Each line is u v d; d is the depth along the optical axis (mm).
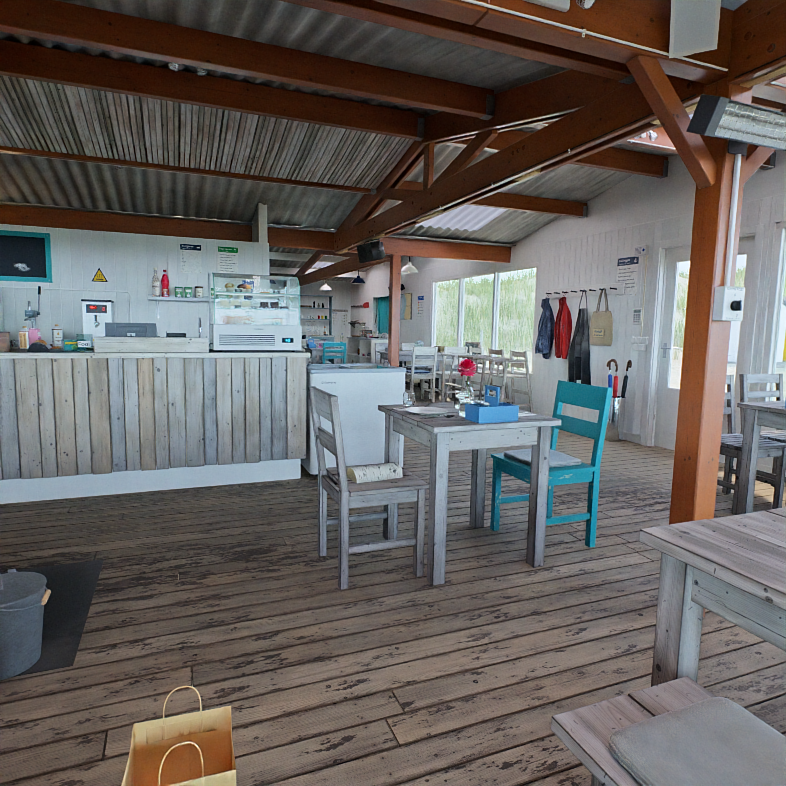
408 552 2904
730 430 4025
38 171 5089
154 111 3965
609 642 2104
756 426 3386
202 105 3851
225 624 2182
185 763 1157
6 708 1686
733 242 2086
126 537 3035
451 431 2441
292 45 3048
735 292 2079
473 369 3167
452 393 9319
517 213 6782
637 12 1843
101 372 3602
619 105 2505
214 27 2837
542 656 2006
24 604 1819
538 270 7340
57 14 2581
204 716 1149
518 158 3239
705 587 1125
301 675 1870
